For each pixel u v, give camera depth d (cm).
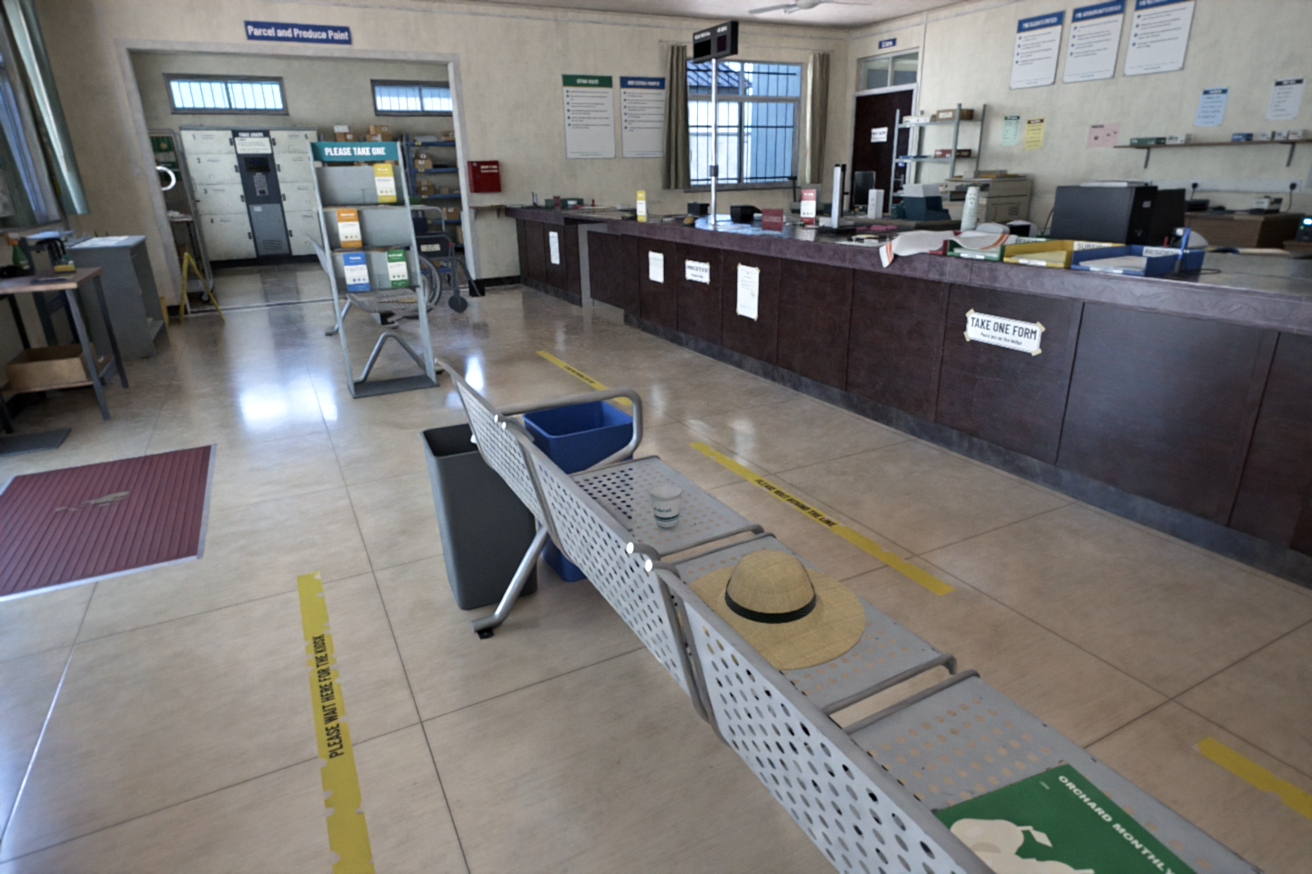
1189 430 241.2
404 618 215.5
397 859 139.7
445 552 222.9
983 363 307.7
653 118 867.8
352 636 207.7
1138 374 252.5
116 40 628.0
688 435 357.3
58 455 350.9
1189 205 609.6
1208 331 231.2
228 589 233.0
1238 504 232.3
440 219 1197.1
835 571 234.9
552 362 499.5
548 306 706.3
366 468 326.5
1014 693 179.3
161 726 175.2
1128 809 146.7
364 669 193.7
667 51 840.8
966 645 197.5
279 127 1046.8
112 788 157.7
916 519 267.8
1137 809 94.6
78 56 620.3
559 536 141.0
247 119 1065.0
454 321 645.6
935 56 848.8
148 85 1002.8
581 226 674.8
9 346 424.0
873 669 122.2
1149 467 254.7
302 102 1090.0
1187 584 223.2
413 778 158.4
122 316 528.0
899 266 323.6
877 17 882.0
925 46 858.5
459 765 161.6
